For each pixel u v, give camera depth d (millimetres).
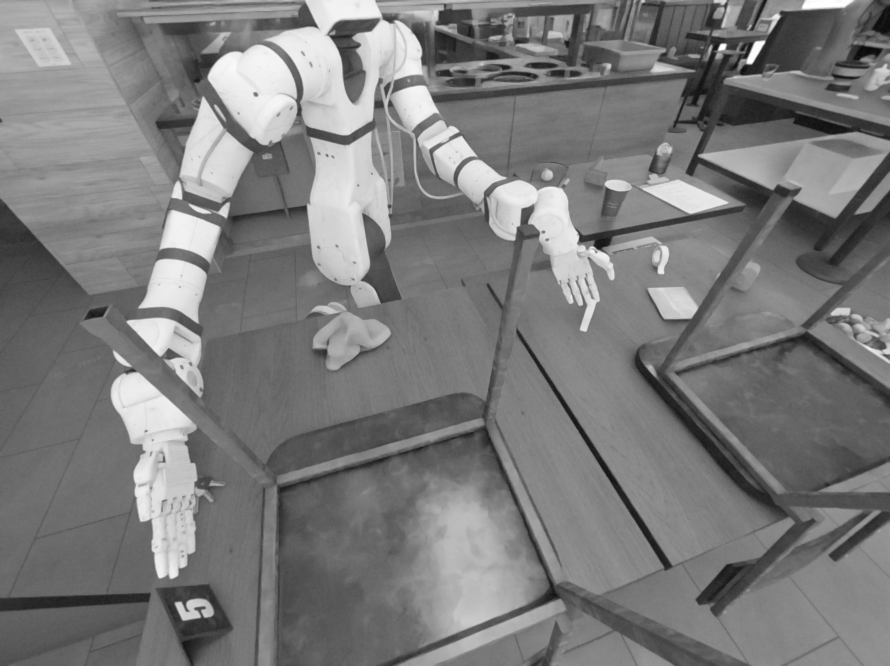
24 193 1847
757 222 519
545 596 511
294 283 2334
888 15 3797
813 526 570
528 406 768
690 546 585
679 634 302
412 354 877
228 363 866
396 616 498
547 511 619
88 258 2136
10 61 1538
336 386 813
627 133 2861
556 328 935
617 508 621
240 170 679
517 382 813
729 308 973
